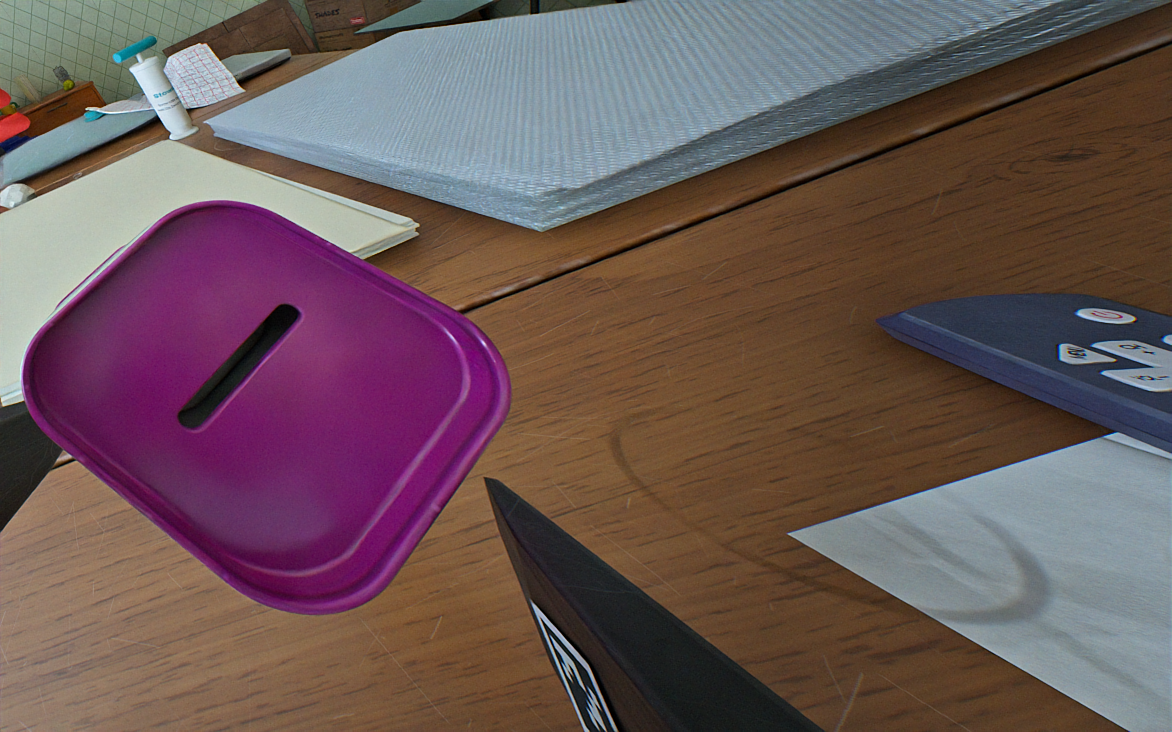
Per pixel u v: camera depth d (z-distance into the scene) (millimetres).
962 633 114
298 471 62
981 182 202
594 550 154
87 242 523
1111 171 185
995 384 148
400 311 70
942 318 156
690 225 248
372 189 405
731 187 253
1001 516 126
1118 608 109
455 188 327
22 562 237
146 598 198
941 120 236
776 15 319
